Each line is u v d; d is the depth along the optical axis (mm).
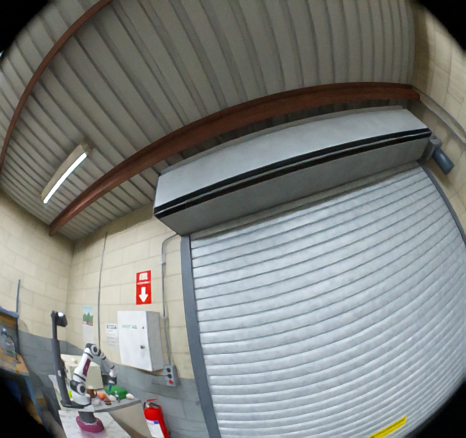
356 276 819
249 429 500
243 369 757
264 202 1149
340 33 562
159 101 943
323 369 622
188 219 1164
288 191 1090
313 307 830
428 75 438
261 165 962
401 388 296
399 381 341
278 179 979
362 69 787
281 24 579
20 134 552
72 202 1447
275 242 1096
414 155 889
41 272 1301
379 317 645
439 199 727
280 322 851
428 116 746
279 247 1073
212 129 1093
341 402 450
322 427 376
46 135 744
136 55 621
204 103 1035
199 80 884
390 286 699
